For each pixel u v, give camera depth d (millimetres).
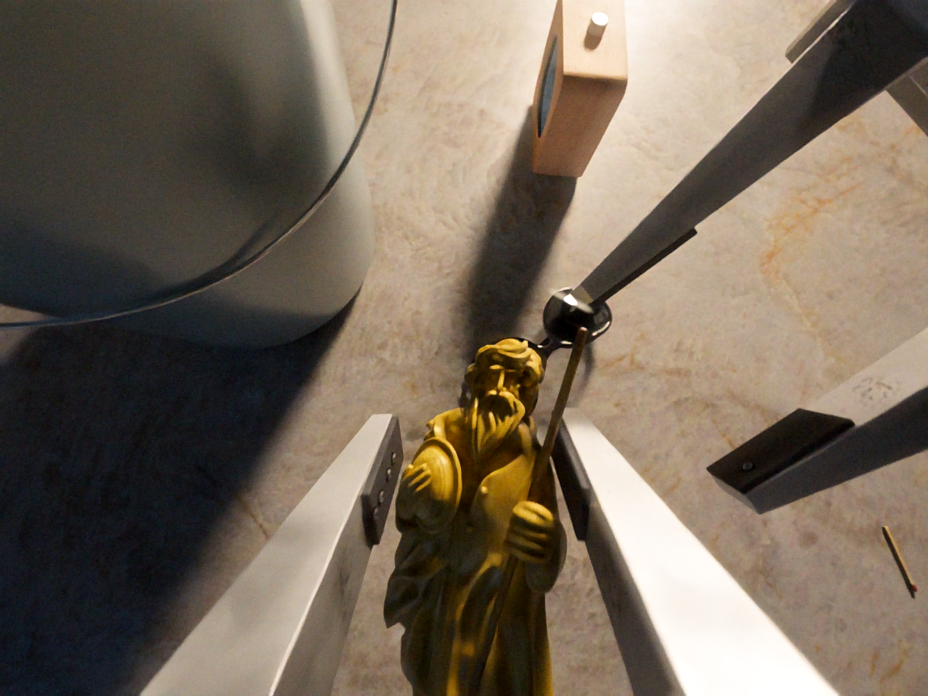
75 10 71
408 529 109
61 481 270
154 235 123
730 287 331
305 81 134
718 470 101
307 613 53
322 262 218
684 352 315
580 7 264
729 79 385
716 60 390
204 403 287
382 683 251
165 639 251
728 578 54
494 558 95
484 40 381
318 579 57
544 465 84
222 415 285
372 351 302
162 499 270
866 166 369
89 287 132
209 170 118
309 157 156
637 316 321
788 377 315
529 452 99
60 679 243
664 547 60
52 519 264
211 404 287
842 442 86
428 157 346
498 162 349
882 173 368
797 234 347
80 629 250
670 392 307
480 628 96
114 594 255
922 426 84
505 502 96
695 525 284
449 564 104
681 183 90
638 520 65
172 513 268
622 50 257
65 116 82
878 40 83
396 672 253
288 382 294
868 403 90
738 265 337
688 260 335
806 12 412
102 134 89
